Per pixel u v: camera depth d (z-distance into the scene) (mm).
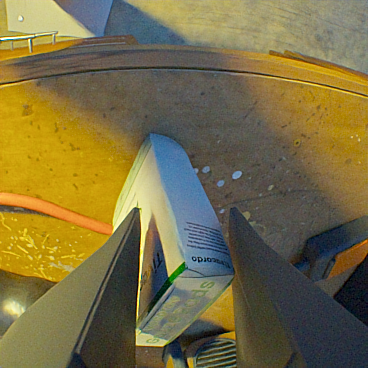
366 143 217
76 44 463
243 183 207
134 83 141
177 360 311
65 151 155
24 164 151
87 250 210
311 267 276
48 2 673
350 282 409
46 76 124
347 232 273
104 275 66
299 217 254
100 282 63
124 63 133
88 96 138
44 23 712
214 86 154
